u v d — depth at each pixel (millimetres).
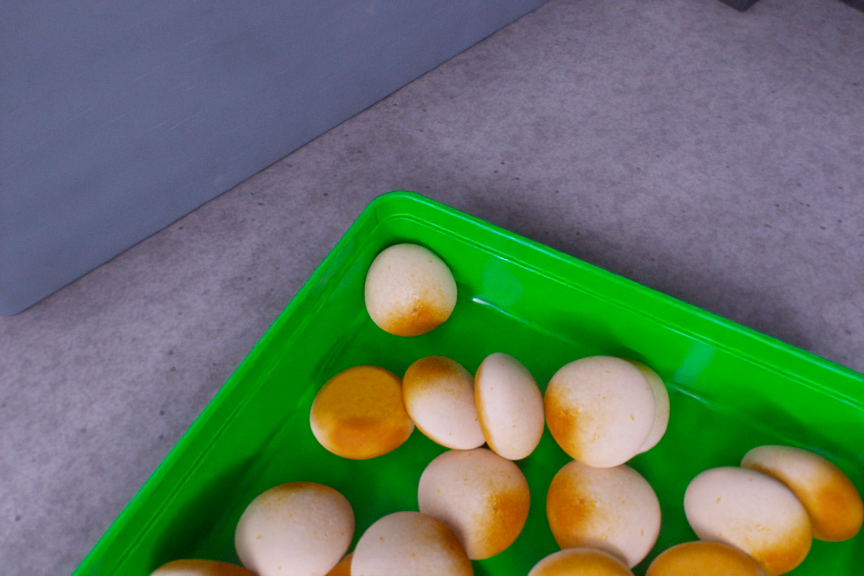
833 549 329
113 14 335
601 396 322
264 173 480
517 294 392
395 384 352
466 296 414
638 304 354
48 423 368
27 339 399
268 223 452
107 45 343
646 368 360
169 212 441
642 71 549
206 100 407
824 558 327
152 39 358
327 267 355
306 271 429
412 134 504
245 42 401
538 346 395
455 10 520
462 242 385
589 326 381
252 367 323
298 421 367
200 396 378
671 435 363
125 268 430
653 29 582
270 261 434
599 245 443
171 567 276
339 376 356
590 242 444
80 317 408
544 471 351
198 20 370
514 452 327
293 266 431
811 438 355
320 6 424
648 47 567
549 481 348
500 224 453
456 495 317
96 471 353
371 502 341
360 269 384
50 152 357
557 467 353
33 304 411
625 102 526
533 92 533
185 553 322
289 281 425
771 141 501
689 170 483
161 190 425
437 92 532
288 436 362
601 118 515
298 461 354
